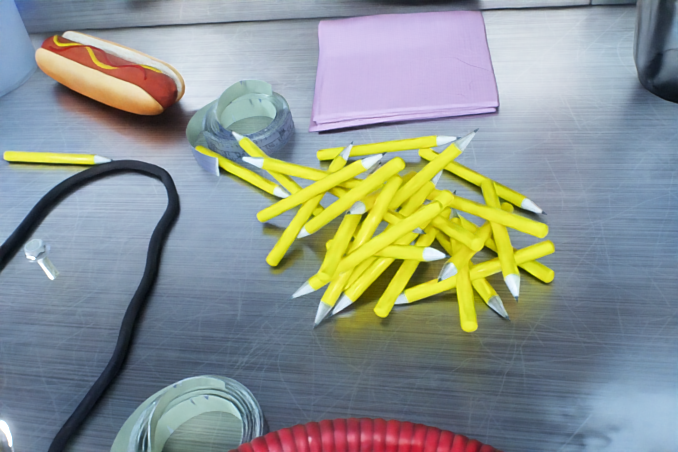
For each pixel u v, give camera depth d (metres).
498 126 0.419
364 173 0.408
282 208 0.378
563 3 0.499
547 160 0.392
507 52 0.472
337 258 0.323
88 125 0.488
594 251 0.341
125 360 0.339
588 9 0.494
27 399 0.331
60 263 0.394
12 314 0.372
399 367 0.312
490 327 0.320
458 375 0.305
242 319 0.345
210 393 0.305
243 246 0.381
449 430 0.288
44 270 0.381
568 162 0.388
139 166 0.438
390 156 0.415
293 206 0.377
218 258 0.378
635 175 0.373
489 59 0.461
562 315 0.318
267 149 0.430
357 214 0.343
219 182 0.423
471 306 0.302
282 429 0.272
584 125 0.408
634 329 0.308
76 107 0.508
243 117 0.465
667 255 0.333
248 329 0.340
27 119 0.507
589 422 0.281
